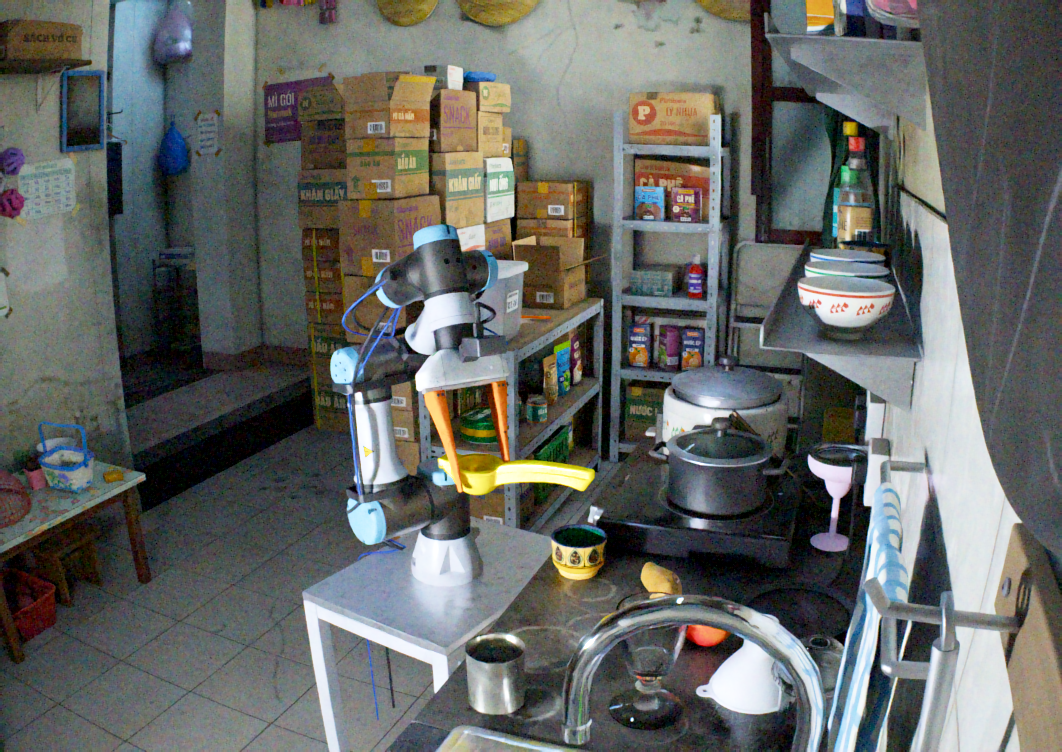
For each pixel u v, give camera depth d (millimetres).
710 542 1387
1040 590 243
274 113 4800
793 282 1322
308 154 4192
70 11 2699
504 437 1167
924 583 620
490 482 1135
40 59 2409
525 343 2995
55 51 2464
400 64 4464
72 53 2540
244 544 3172
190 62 5603
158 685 2196
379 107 2871
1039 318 105
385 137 2898
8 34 2255
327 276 4325
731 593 1303
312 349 4461
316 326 4428
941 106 199
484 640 1054
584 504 3626
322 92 4093
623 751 930
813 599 1237
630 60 4051
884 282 1041
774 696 993
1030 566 261
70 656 2266
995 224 137
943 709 269
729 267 4114
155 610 2619
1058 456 105
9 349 2654
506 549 1617
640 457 1910
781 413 1708
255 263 5034
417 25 4381
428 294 1155
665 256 4212
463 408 3459
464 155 3342
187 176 5808
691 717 991
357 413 1370
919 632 596
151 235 5826
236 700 2177
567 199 3885
